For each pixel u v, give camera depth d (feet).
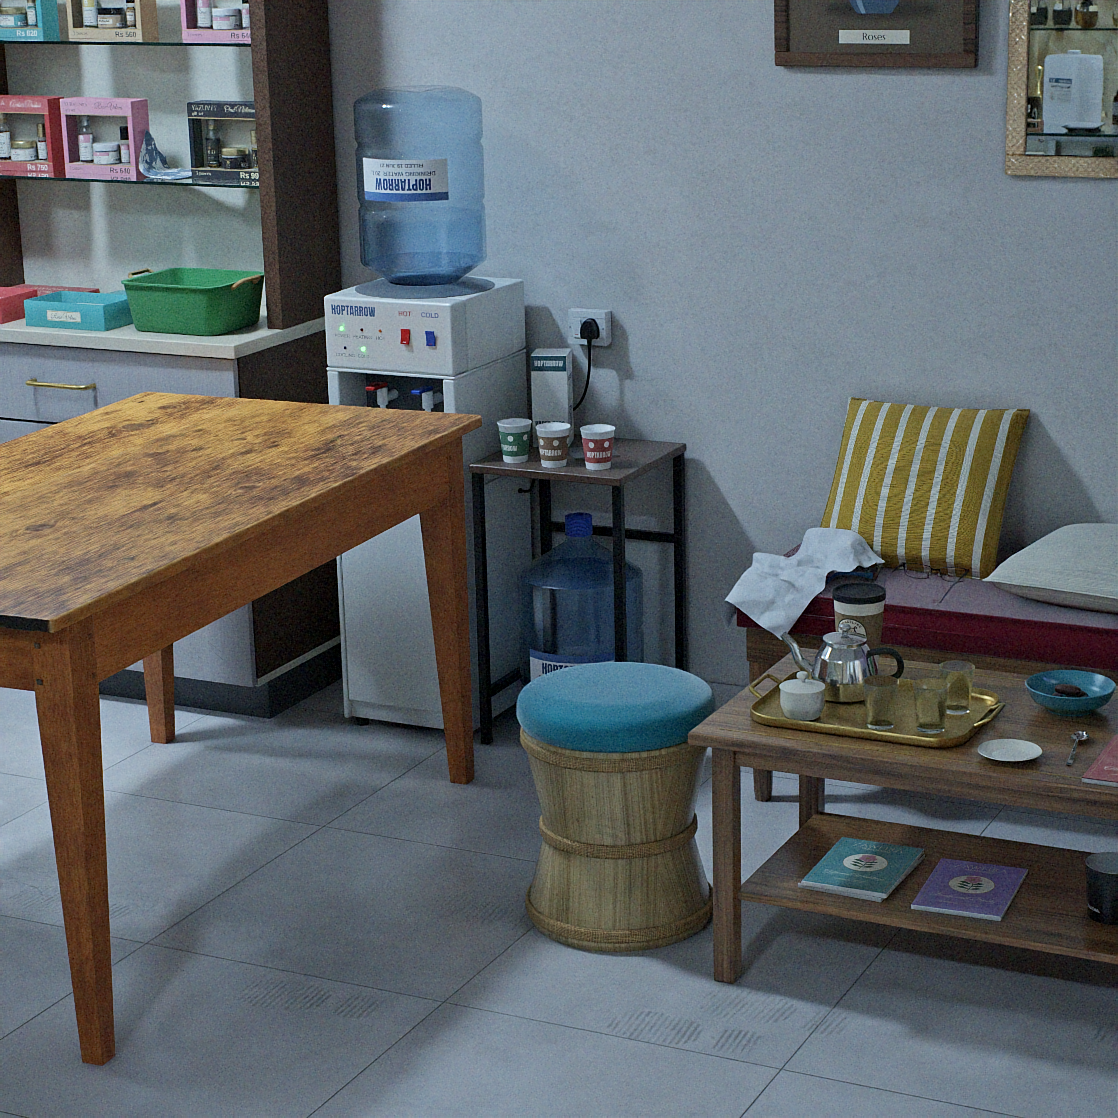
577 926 14.155
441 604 16.410
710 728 13.347
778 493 17.327
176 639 13.247
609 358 17.644
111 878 15.367
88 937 12.756
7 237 19.471
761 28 16.522
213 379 17.414
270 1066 12.891
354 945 14.314
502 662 17.918
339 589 17.705
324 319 18.248
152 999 13.697
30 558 13.173
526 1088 12.587
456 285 17.153
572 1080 12.657
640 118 17.071
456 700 16.597
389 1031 13.243
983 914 13.175
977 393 16.499
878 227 16.511
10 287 18.680
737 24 16.589
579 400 17.836
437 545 16.280
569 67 17.210
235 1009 13.548
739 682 17.842
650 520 17.828
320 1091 12.613
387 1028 13.278
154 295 17.618
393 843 15.800
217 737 17.831
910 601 15.540
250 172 17.875
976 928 13.067
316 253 18.060
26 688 12.507
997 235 16.167
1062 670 13.708
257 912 14.805
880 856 13.903
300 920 14.675
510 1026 13.263
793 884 13.684
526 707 14.078
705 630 17.857
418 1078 12.720
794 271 16.854
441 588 16.371
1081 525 15.781
